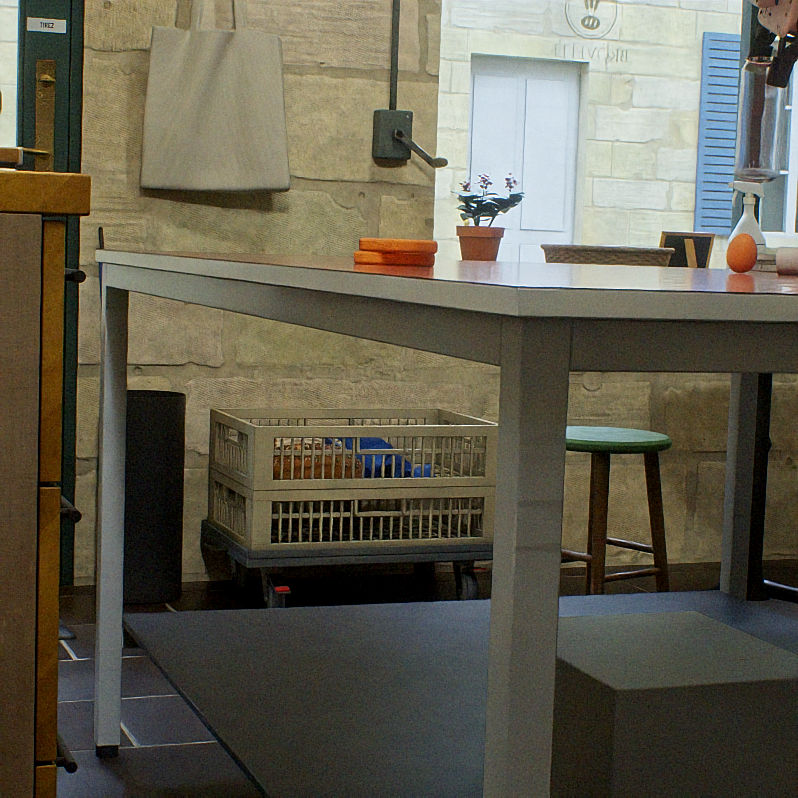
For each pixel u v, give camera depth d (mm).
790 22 2332
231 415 3971
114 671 2768
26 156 3994
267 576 3833
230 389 4215
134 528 3923
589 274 1798
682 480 4689
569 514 4577
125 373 2727
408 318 1379
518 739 1193
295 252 4238
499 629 1201
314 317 1626
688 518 4709
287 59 4186
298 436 3791
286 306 1718
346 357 4314
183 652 2556
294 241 4234
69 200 1409
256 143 4073
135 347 4121
